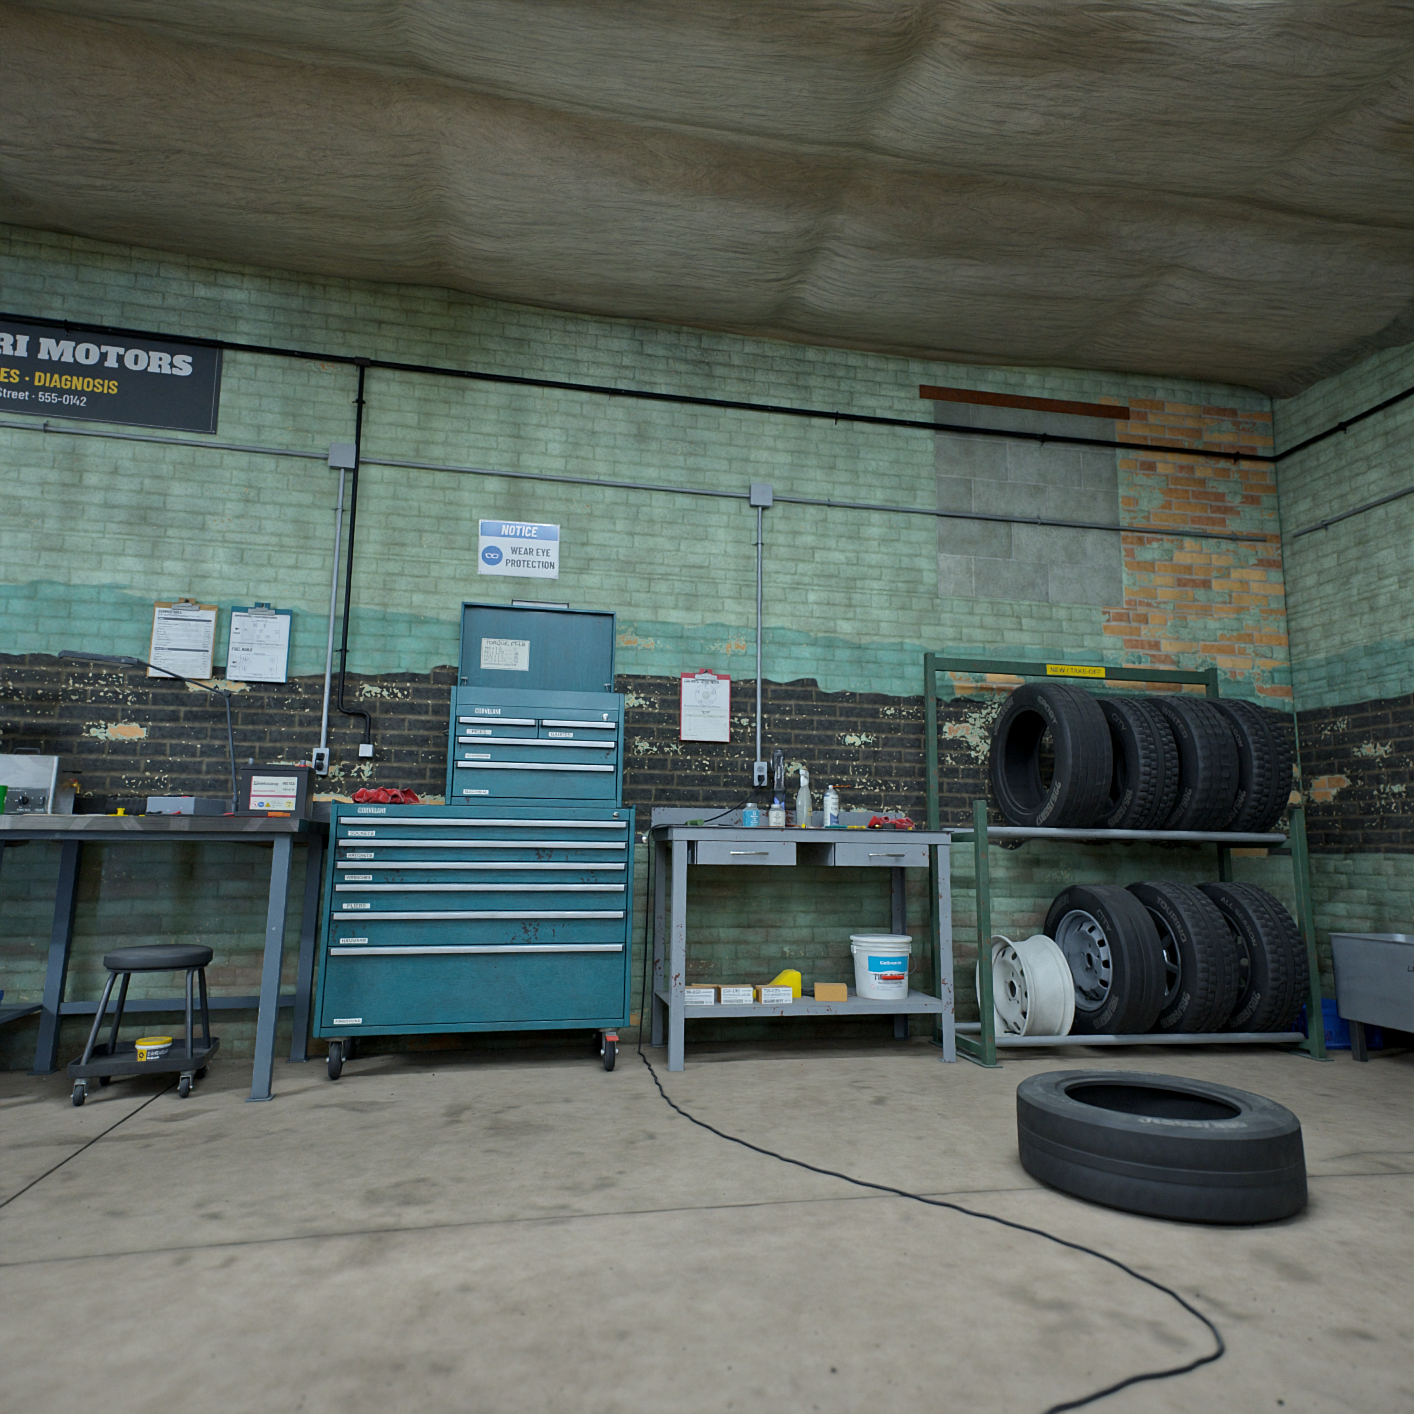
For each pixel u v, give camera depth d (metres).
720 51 2.856
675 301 4.271
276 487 4.119
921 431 4.806
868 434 4.744
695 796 4.299
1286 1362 1.620
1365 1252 2.080
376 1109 3.045
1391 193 3.640
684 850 3.720
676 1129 2.844
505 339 4.427
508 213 3.668
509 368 4.410
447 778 3.615
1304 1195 2.285
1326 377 4.918
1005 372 4.955
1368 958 4.001
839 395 4.741
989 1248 2.032
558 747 3.719
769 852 3.785
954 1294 1.820
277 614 4.025
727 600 4.465
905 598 4.655
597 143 3.414
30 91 3.179
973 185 3.653
